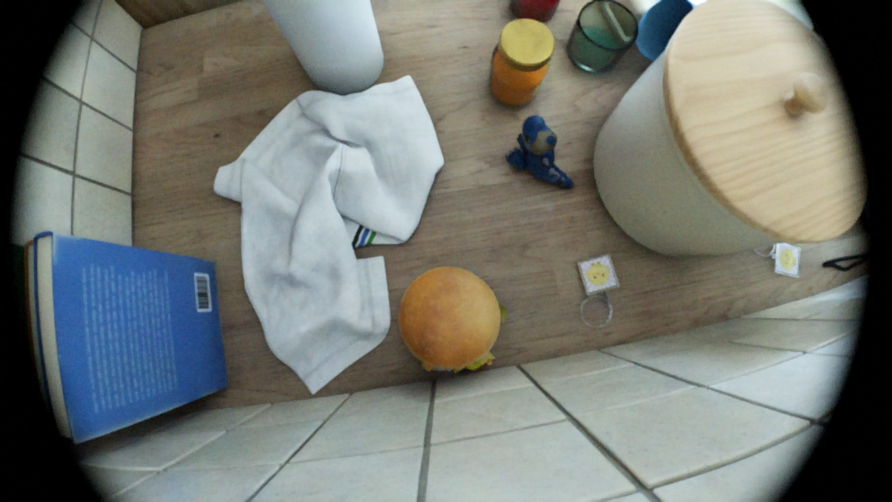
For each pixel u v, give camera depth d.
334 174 0.446
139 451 0.295
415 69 0.526
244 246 0.484
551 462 0.196
